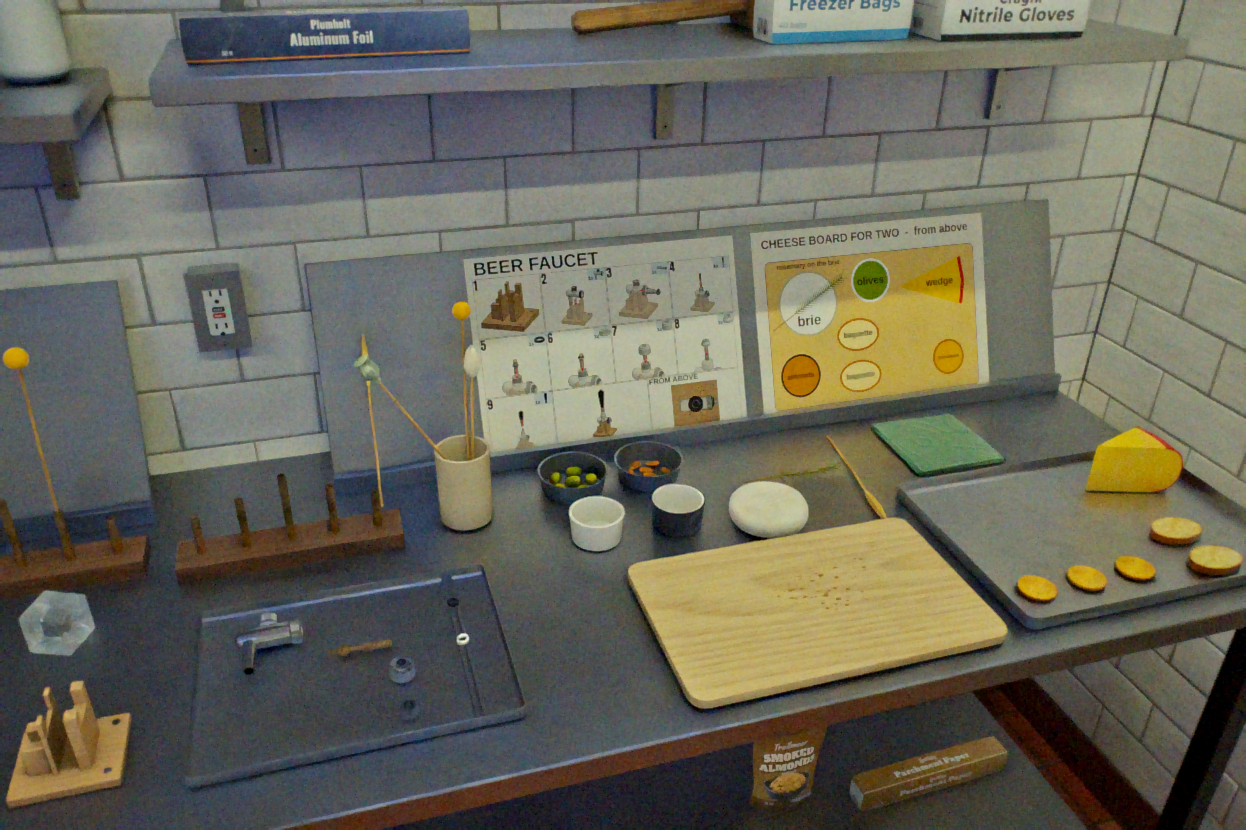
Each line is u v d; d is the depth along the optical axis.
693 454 1.546
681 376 1.561
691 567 1.268
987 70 1.595
